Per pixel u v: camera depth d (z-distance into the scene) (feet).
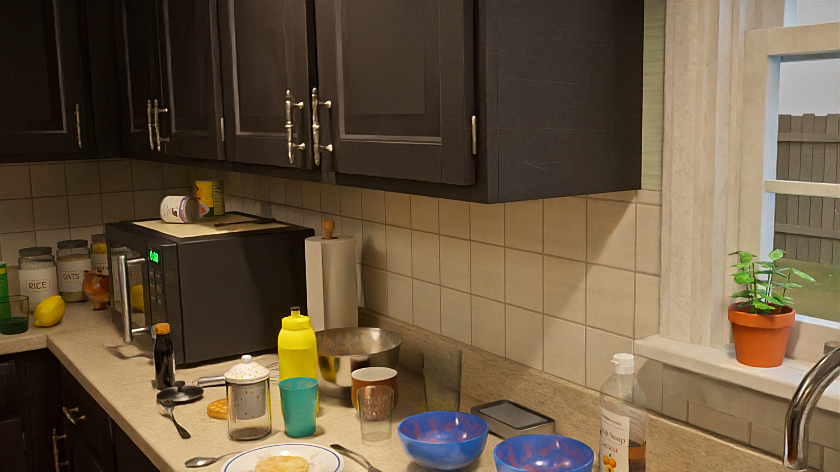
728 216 4.187
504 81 3.935
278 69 5.559
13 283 9.503
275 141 5.694
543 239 5.179
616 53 4.295
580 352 5.001
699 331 4.265
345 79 4.869
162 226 7.439
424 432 4.914
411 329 6.427
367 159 4.709
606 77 4.277
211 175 9.814
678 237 4.267
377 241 6.828
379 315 6.859
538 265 5.235
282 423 5.456
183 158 7.482
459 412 4.924
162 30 7.405
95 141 8.908
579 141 4.226
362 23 4.622
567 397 5.050
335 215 7.388
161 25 7.414
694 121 4.138
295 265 7.043
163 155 7.948
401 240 6.525
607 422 4.239
